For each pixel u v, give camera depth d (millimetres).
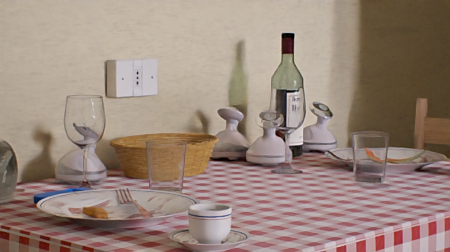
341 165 2243
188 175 2063
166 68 2280
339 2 2720
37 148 2041
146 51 2232
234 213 1707
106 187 1943
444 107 3151
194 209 1437
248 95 2487
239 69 2456
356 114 2819
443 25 3106
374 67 2862
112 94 2146
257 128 2522
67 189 1843
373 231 1578
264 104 2533
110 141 2072
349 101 2790
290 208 1754
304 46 2628
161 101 2277
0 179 1748
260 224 1622
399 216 1695
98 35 2130
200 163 2080
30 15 2001
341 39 2740
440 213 1720
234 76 2445
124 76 2149
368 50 2834
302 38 2619
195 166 2068
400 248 1632
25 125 2015
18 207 1742
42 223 1615
